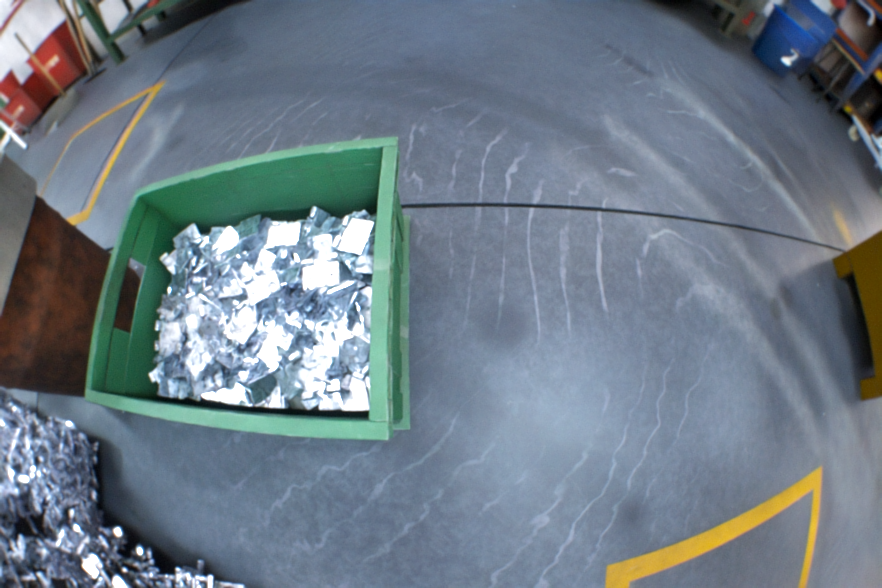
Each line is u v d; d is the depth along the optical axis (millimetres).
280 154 315
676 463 383
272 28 718
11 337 151
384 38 657
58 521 194
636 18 811
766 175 577
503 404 409
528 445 393
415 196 497
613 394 413
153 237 349
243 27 746
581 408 408
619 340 436
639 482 376
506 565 345
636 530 355
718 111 642
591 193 510
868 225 603
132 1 747
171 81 661
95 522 276
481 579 338
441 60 620
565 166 526
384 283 271
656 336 439
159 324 357
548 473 383
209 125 566
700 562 329
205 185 327
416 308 443
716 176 551
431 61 618
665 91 639
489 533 358
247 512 351
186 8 983
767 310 459
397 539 353
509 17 715
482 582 337
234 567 321
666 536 349
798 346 438
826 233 543
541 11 746
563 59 644
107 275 269
